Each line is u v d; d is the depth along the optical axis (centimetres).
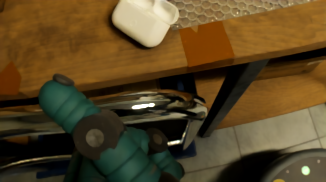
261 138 91.6
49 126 19.2
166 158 12.9
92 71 25.4
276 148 89.4
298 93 86.3
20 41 27.0
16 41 27.0
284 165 67.7
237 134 92.5
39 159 46.6
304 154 69.2
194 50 26.8
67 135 76.0
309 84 88.0
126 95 20.8
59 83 10.2
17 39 27.2
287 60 92.6
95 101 20.2
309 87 87.4
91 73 25.3
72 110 9.7
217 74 89.9
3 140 75.7
